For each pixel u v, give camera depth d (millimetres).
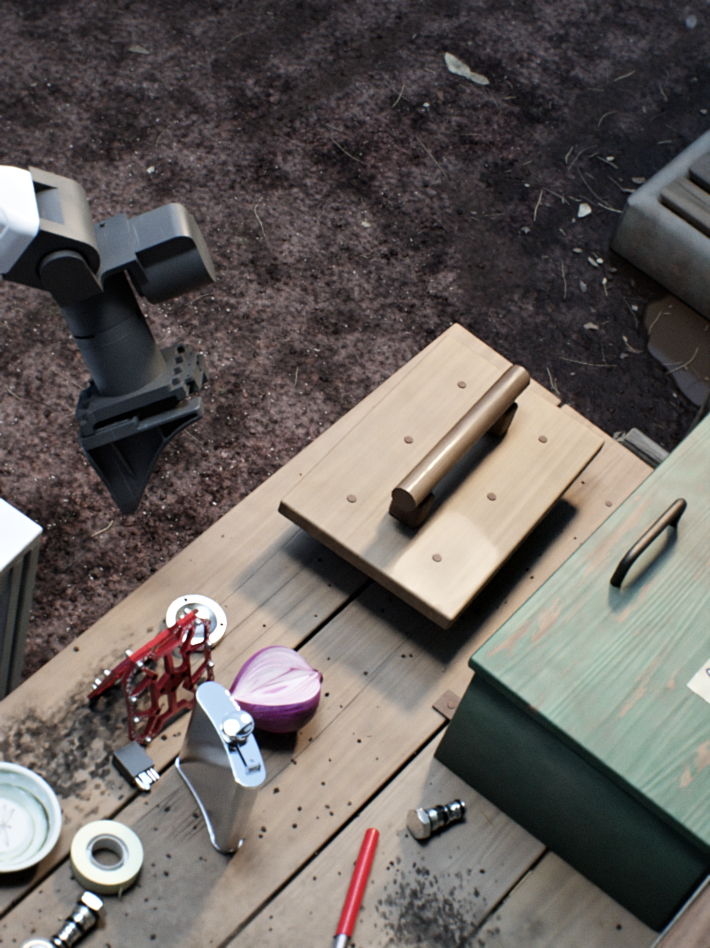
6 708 1591
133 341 1530
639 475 1892
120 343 1525
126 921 1496
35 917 1481
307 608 1716
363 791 1614
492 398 1737
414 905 1556
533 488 1761
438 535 1706
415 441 1766
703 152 3267
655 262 3192
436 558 1688
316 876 1556
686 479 1696
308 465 1814
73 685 1618
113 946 1481
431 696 1686
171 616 1668
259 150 3215
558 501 1850
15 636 1824
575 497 1858
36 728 1585
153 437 1563
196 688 1642
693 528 1663
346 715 1657
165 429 1559
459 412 1798
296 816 1587
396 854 1584
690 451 1717
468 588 1677
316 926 1528
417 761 1643
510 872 1594
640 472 1895
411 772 1635
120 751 1570
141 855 1513
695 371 3109
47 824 1517
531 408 1820
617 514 1655
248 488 2776
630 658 1565
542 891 1589
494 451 1778
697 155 3259
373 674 1688
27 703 1598
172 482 2754
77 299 1478
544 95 3458
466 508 1731
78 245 1440
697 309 3187
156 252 1489
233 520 1758
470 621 1744
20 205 1420
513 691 1524
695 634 1593
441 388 1812
